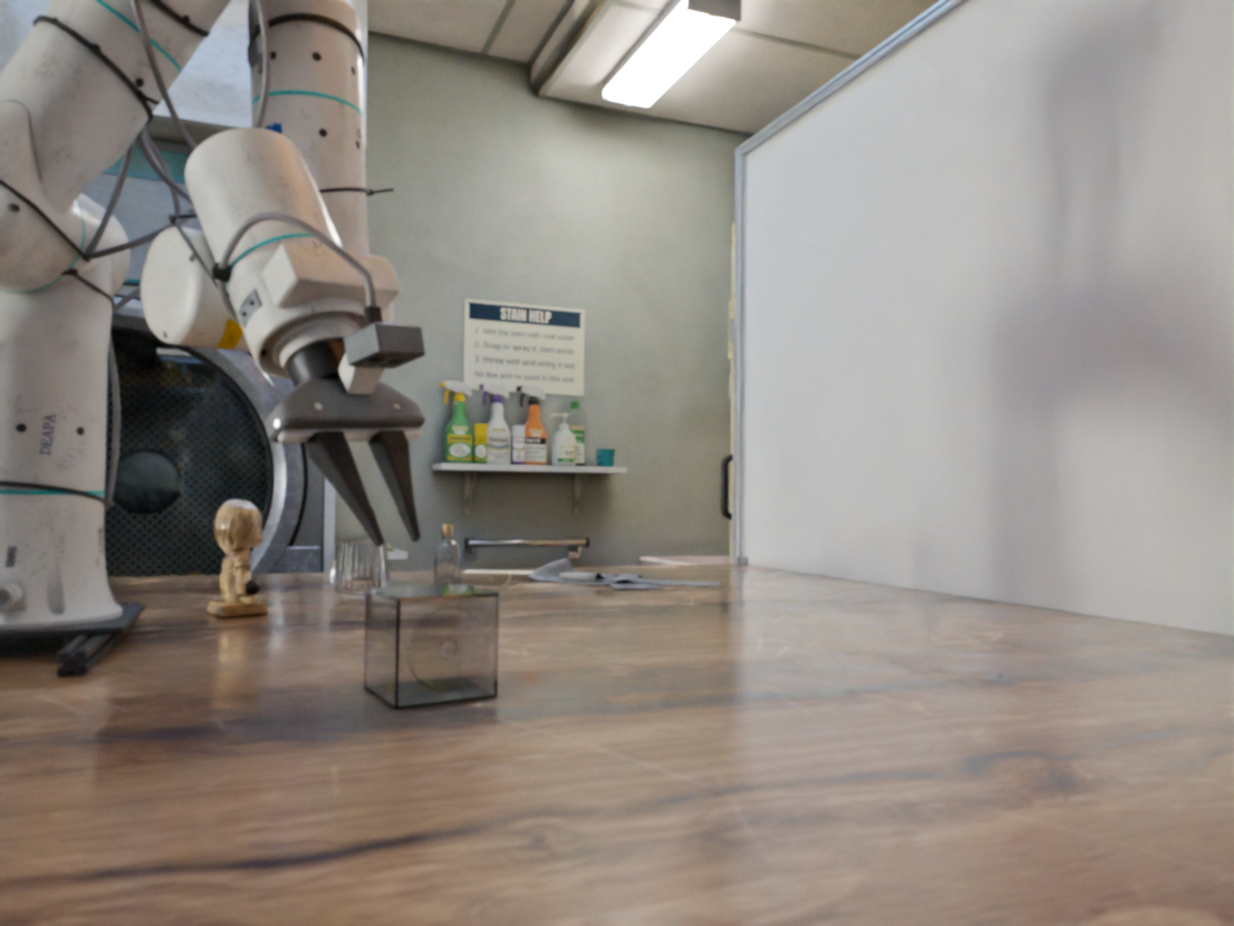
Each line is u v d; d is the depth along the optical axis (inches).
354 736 22.07
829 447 68.84
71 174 31.93
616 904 13.12
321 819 16.45
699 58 112.23
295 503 93.47
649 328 128.95
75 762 19.90
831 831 16.08
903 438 61.01
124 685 27.81
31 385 32.91
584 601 50.86
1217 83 41.75
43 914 12.79
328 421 27.03
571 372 124.25
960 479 56.04
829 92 68.68
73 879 13.92
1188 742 22.47
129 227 89.93
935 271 58.48
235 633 38.21
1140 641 38.63
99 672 29.80
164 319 31.06
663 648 35.26
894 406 61.93
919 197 60.06
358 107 35.46
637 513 127.66
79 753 20.58
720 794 17.99
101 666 30.83
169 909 12.92
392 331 26.30
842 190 67.99
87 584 34.23
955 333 56.69
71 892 13.47
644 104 119.82
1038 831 16.25
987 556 53.88
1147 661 33.79
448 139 118.68
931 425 58.52
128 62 31.72
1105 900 13.51
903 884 13.93
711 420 132.38
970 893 13.65
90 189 88.76
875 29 105.21
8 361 32.64
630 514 127.26
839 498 67.54
